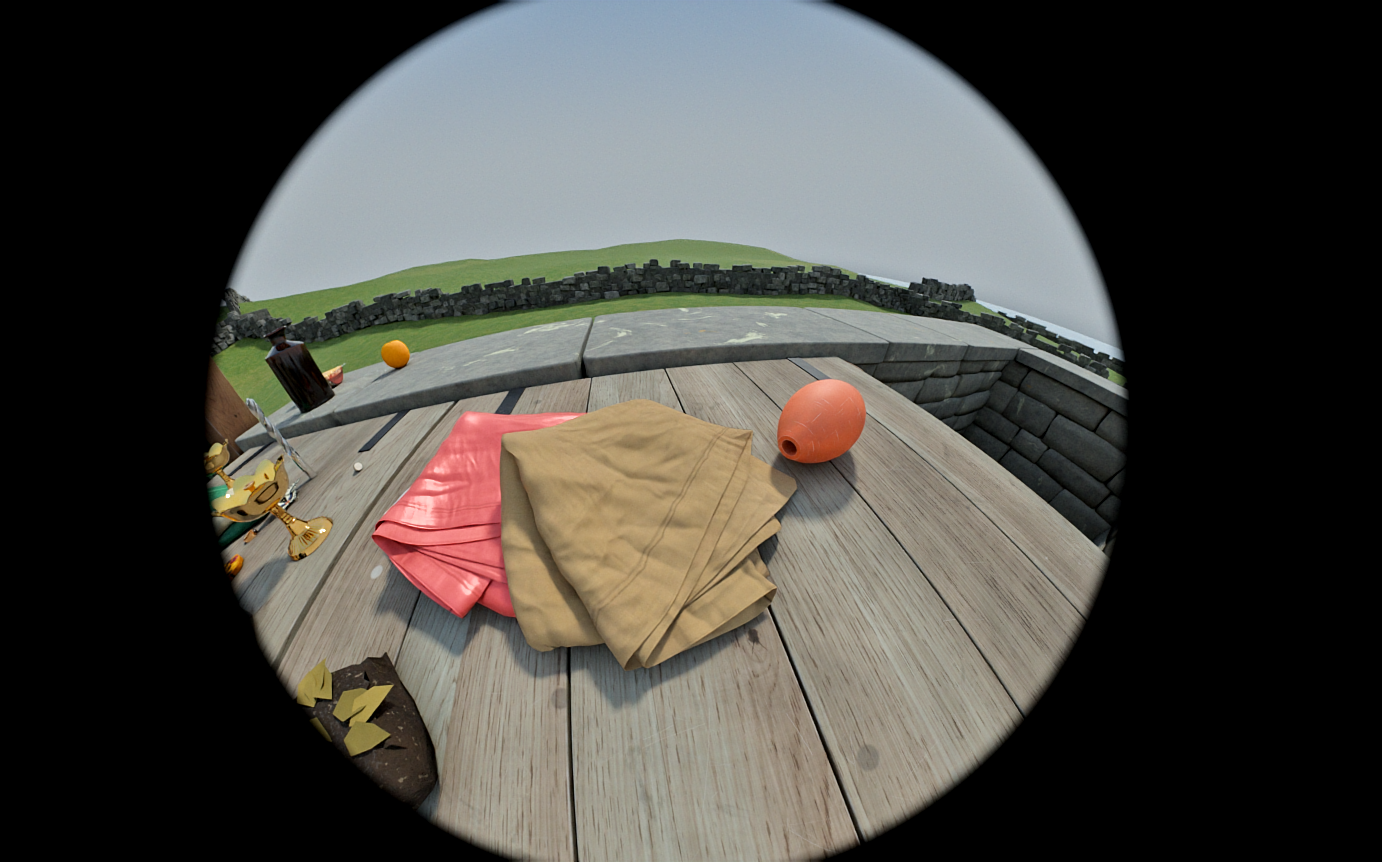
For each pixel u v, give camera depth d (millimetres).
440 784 56
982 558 134
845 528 182
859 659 107
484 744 77
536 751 79
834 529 183
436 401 411
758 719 92
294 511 183
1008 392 740
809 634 124
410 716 72
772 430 295
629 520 175
